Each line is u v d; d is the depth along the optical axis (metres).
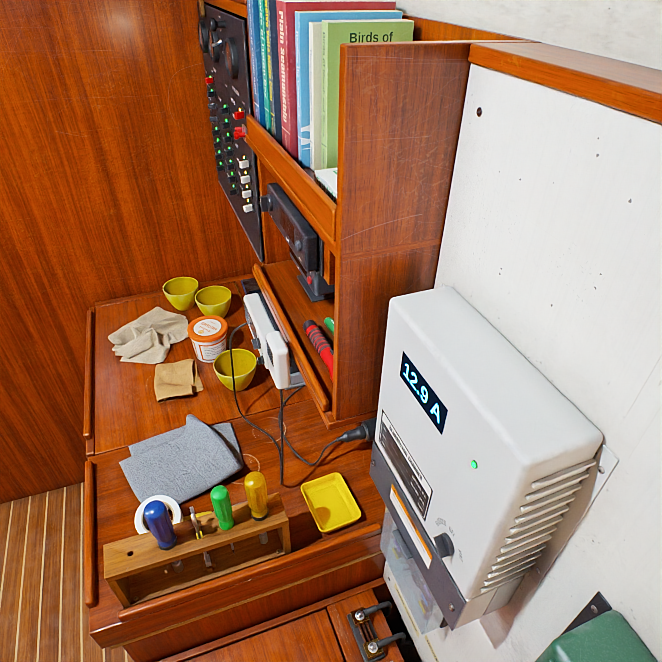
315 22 0.544
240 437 1.047
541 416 0.362
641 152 0.278
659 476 0.313
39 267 1.319
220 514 0.724
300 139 0.634
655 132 0.267
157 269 1.454
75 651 1.393
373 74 0.383
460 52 0.397
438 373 0.421
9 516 1.733
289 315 0.811
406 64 0.387
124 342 1.256
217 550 0.836
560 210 0.348
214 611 0.828
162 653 0.856
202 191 1.364
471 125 0.421
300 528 0.883
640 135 0.276
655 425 0.309
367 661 0.859
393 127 0.416
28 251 1.283
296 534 0.873
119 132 1.196
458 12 0.514
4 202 1.190
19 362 1.464
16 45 1.014
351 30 0.536
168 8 1.079
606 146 0.300
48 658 1.374
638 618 0.354
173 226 1.393
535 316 0.398
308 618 0.925
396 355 0.498
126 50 1.098
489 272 0.443
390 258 0.501
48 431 1.657
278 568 0.816
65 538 1.675
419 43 0.382
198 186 1.351
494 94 0.385
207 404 1.121
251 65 0.731
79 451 1.761
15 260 1.284
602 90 0.289
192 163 1.308
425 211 0.482
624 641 0.349
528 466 0.331
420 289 0.544
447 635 0.723
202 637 0.873
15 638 1.411
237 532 0.753
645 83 0.278
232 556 0.828
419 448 0.493
